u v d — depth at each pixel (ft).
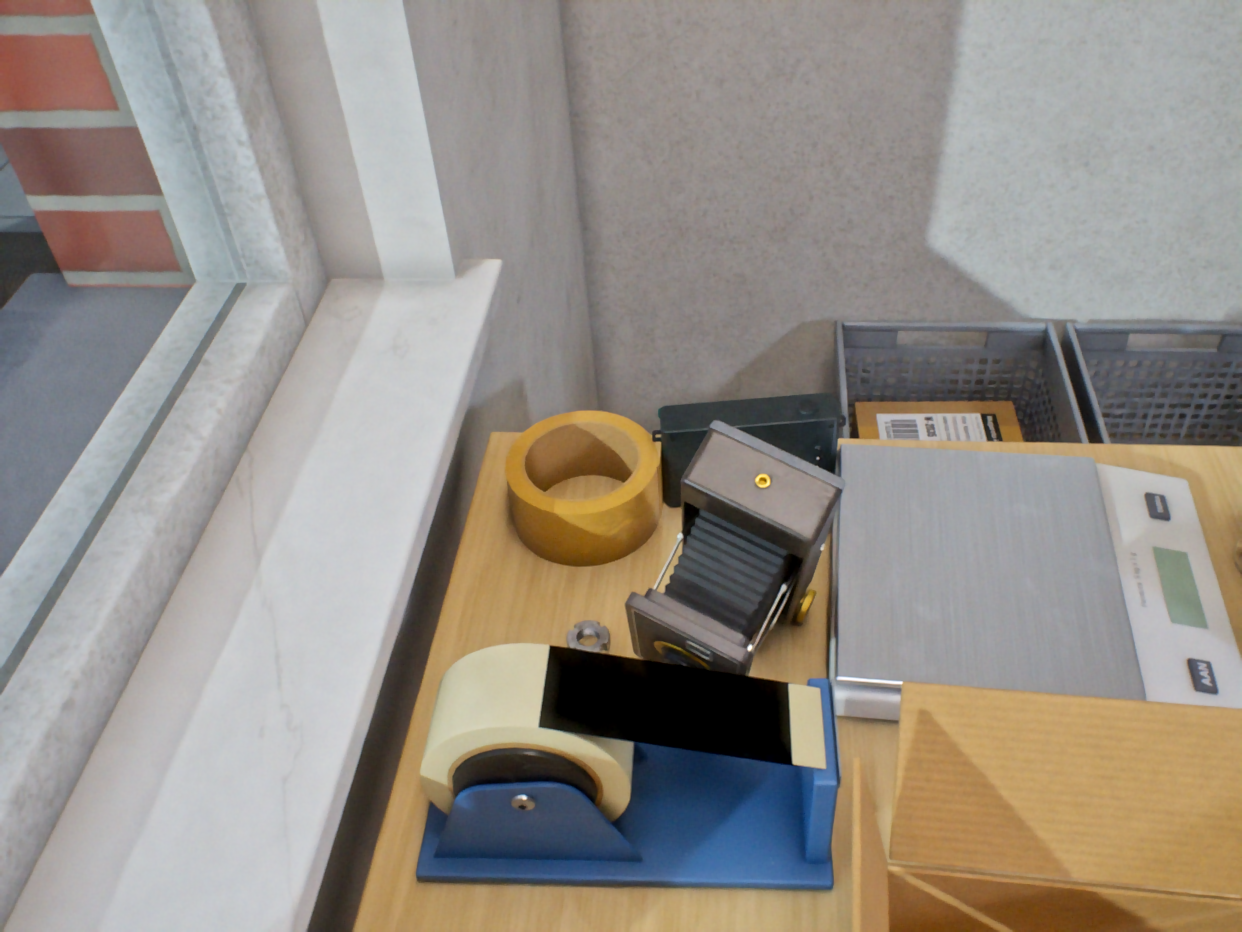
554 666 1.782
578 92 4.226
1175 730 1.495
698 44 4.065
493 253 3.067
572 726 1.711
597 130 4.326
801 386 5.107
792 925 1.855
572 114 4.289
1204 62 3.965
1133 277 4.582
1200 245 4.459
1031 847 1.542
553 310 4.000
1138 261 4.530
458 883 1.933
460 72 2.685
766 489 1.848
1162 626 2.168
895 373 4.758
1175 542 2.338
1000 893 1.589
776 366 5.040
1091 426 4.167
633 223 4.595
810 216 4.508
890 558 2.277
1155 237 4.450
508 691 1.745
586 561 2.435
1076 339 4.453
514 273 3.340
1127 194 4.334
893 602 2.194
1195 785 1.502
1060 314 4.732
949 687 1.528
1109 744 1.509
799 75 4.114
